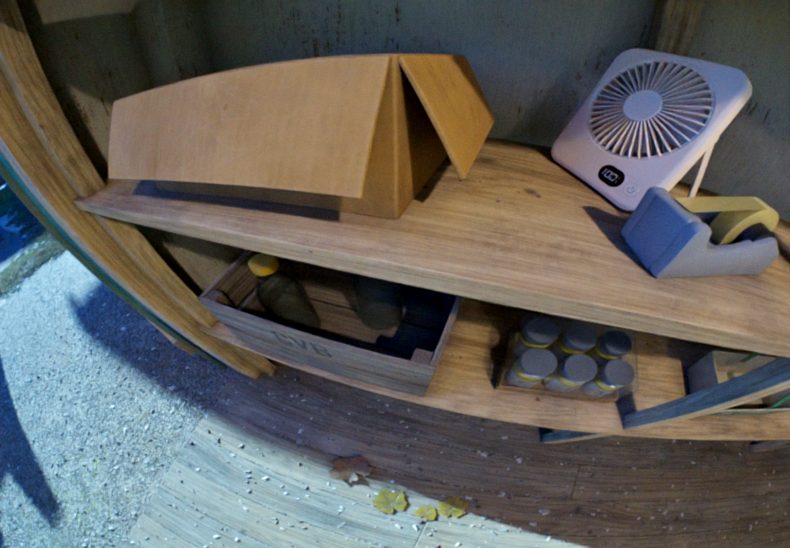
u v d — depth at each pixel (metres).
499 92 0.333
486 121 0.243
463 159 0.170
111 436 0.656
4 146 0.165
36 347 0.874
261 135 0.146
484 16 0.243
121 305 1.122
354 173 0.141
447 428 0.796
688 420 0.407
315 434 0.775
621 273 0.170
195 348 0.748
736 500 0.406
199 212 0.225
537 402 0.489
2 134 0.152
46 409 0.660
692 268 0.154
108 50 0.238
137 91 0.333
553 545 0.458
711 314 0.141
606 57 0.239
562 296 0.157
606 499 0.551
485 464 0.698
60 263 1.351
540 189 0.249
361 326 0.615
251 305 0.577
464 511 0.581
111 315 1.073
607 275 0.169
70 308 1.082
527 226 0.205
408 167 0.191
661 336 0.577
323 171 0.145
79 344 0.931
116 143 0.184
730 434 0.355
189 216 0.221
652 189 0.159
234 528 0.496
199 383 0.877
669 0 0.128
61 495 0.413
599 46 0.230
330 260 0.194
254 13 0.283
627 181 0.215
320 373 0.543
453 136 0.159
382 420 0.819
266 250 0.209
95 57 0.228
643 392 0.476
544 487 0.619
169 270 0.468
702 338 0.143
